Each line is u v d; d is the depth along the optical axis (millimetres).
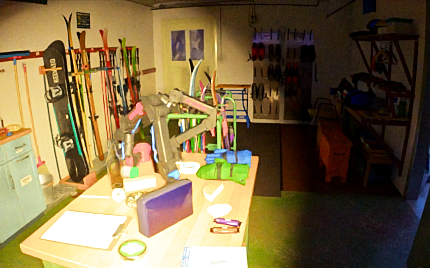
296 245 2082
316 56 5082
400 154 2802
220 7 5149
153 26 5517
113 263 867
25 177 2157
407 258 1782
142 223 992
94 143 3833
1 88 2243
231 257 906
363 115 2705
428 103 2288
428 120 2328
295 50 4886
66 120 2850
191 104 1595
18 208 2059
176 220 1091
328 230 2235
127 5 4438
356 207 2542
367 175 2875
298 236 2189
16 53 2277
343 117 5144
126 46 4497
